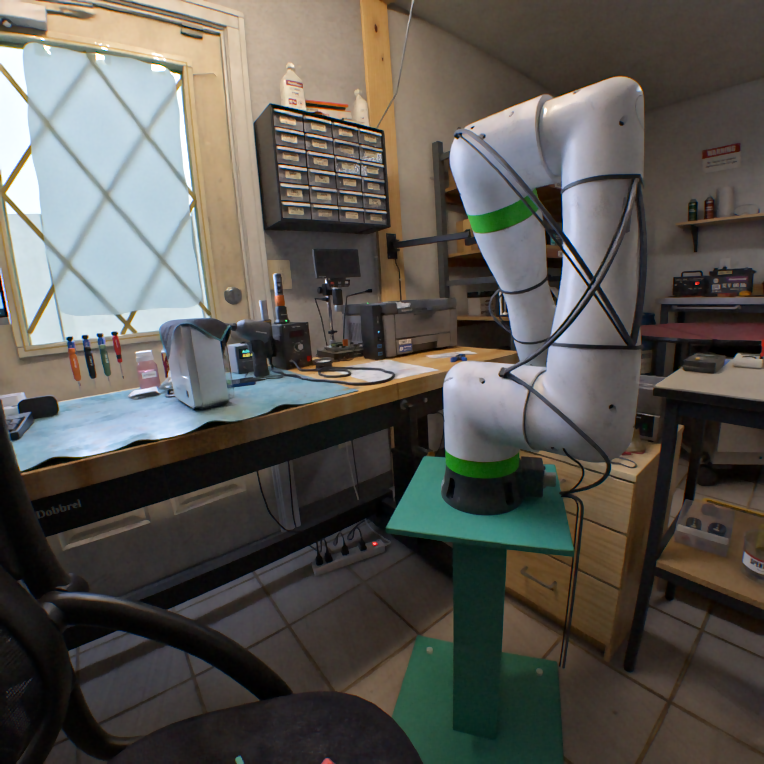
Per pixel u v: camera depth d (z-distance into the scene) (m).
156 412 0.787
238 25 1.252
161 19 1.131
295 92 1.306
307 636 1.115
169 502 1.370
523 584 1.111
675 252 2.873
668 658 0.910
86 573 1.217
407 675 0.954
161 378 1.307
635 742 0.723
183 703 0.903
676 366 2.957
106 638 1.109
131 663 1.021
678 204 2.784
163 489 0.644
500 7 1.685
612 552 0.868
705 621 1.001
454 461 0.652
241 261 1.427
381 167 1.556
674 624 1.011
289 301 1.538
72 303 1.115
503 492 0.629
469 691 0.759
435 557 1.342
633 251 0.456
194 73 1.223
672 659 0.904
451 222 2.053
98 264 1.147
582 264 0.393
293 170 1.356
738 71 2.125
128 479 0.608
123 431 0.668
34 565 0.411
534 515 0.613
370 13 1.559
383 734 0.424
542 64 2.186
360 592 1.288
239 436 0.697
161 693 0.932
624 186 0.435
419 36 1.762
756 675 0.806
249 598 1.284
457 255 1.955
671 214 2.839
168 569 1.391
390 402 0.944
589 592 0.934
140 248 1.214
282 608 1.232
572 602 0.685
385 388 0.900
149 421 0.722
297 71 1.422
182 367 0.787
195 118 1.245
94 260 1.139
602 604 0.908
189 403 0.793
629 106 0.419
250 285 1.435
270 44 1.342
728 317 2.661
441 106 1.907
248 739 0.416
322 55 1.475
